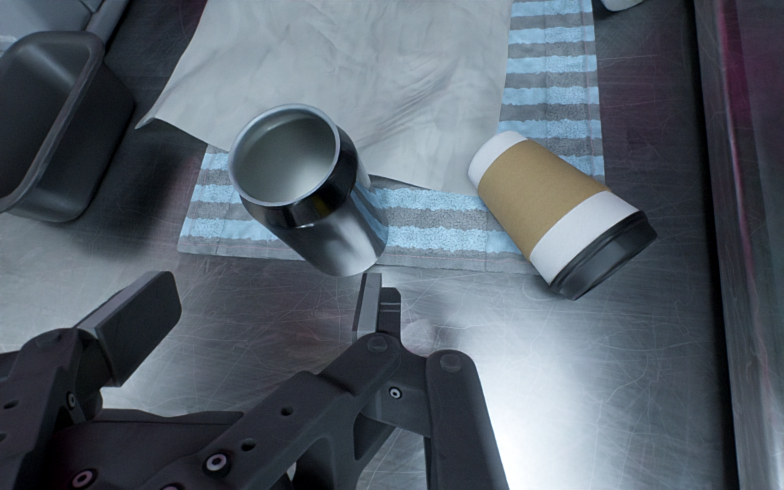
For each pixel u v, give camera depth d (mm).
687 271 253
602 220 206
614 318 251
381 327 117
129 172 365
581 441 231
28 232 360
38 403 78
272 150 231
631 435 228
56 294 331
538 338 255
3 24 369
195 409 277
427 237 287
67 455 74
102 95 350
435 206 295
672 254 258
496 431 240
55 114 387
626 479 221
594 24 333
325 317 284
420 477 239
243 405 272
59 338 104
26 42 355
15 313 331
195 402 278
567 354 248
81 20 397
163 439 77
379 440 100
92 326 112
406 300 278
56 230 355
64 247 347
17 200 288
